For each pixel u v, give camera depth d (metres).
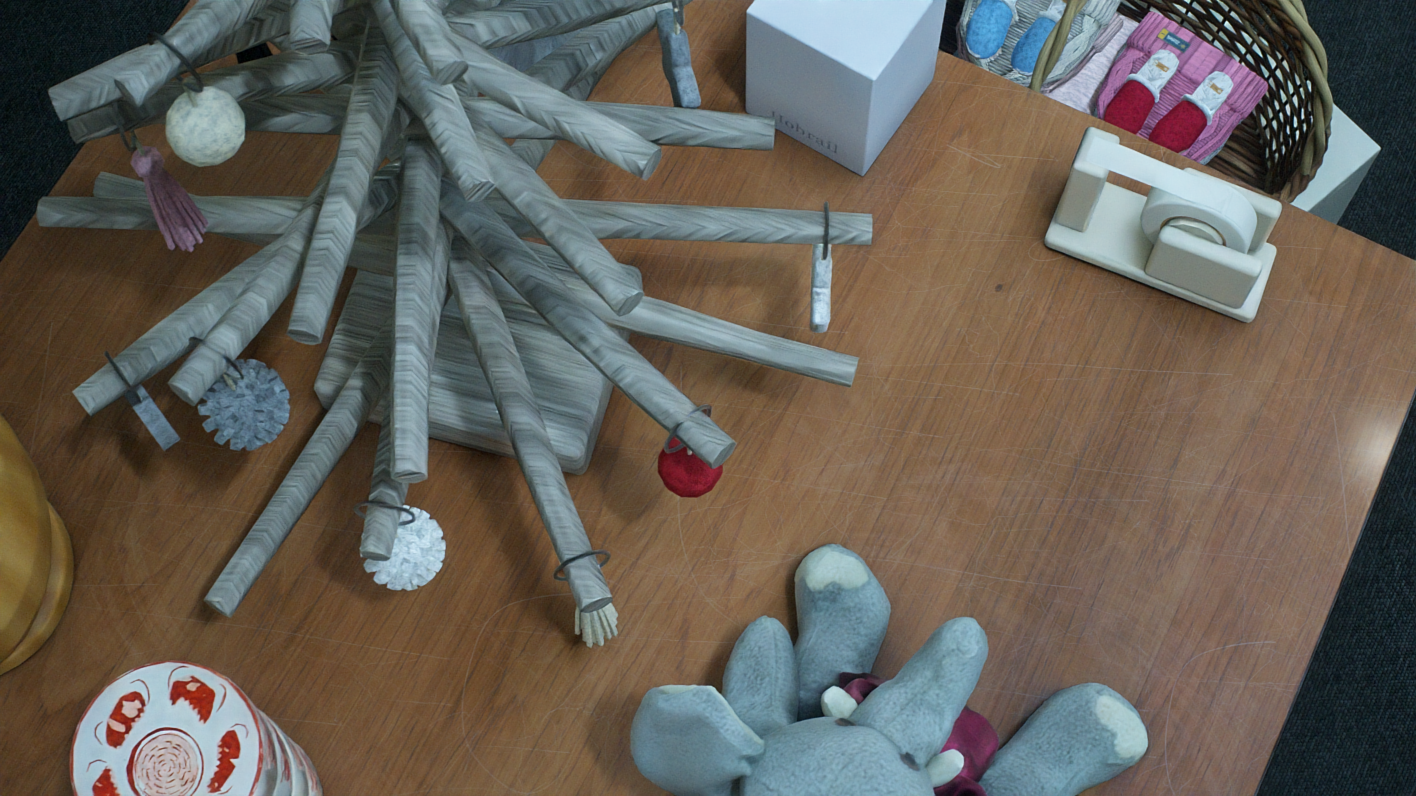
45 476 1.133
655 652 1.087
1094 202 1.135
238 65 0.841
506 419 0.977
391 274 1.066
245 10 0.723
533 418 0.974
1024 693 1.075
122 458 1.137
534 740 1.068
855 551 1.110
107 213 0.999
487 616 1.097
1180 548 1.108
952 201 1.198
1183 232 1.117
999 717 1.070
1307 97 1.668
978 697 1.075
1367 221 2.206
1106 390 1.147
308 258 0.782
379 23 0.810
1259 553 1.106
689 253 1.186
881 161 1.210
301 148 1.219
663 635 1.091
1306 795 1.944
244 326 0.834
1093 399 1.145
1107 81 1.678
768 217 0.992
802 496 1.123
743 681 1.015
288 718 1.074
